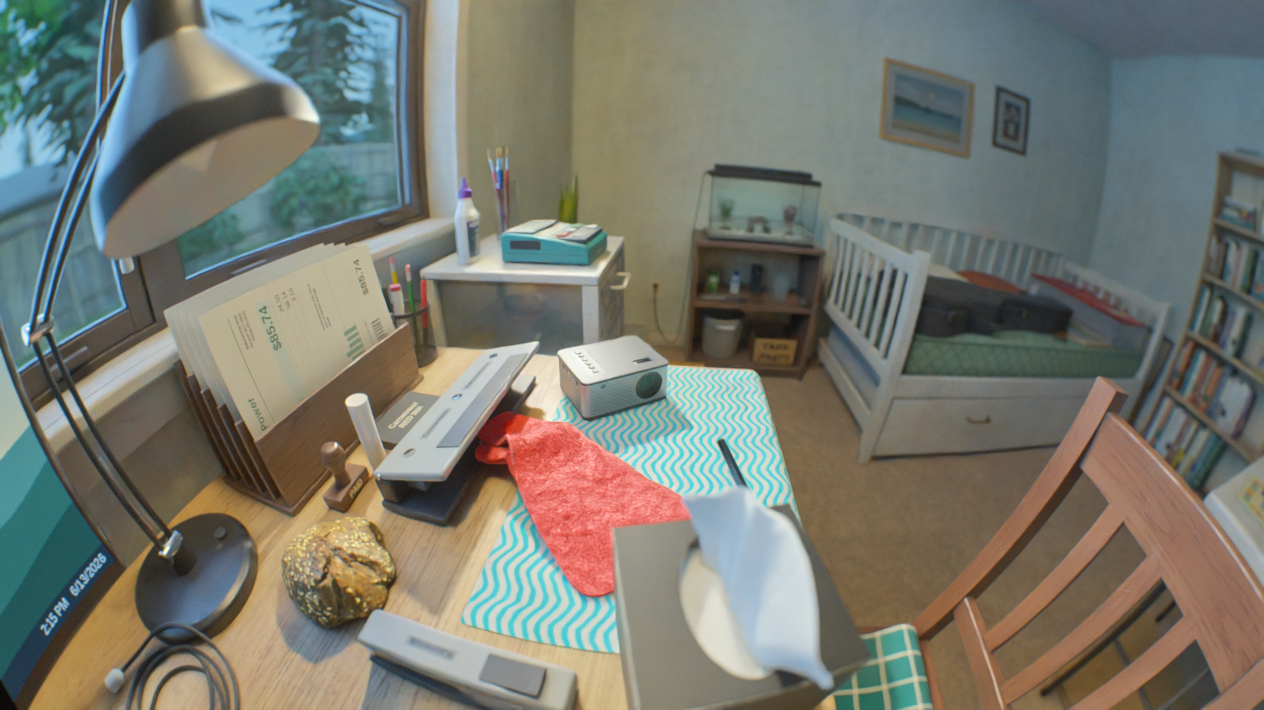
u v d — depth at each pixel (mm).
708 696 131
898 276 1315
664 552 206
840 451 1558
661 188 2100
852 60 1716
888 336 1390
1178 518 131
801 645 120
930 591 905
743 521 183
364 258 491
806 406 1871
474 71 952
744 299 1993
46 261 73
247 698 133
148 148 70
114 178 63
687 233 2183
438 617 258
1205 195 789
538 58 1392
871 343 1515
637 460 458
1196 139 760
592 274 733
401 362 537
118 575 100
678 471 442
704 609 186
